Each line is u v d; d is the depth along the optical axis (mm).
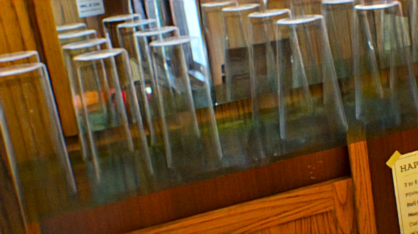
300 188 1556
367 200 1583
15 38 1052
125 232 1454
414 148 1655
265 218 1523
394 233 1679
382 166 1634
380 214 1656
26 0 1048
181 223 1460
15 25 1049
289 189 1564
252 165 1523
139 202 1453
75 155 1114
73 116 1096
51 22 1060
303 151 1558
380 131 1615
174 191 1474
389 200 1658
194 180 1485
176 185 1473
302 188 1554
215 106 1177
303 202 1547
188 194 1486
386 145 1628
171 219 1483
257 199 1527
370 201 1586
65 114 1091
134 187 1443
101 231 1437
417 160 1663
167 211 1477
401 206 1671
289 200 1535
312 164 1572
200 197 1496
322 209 1566
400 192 1663
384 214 1660
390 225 1671
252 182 1530
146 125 1143
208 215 1478
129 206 1447
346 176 1589
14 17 1046
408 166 1657
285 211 1536
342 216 1586
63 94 1085
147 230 1444
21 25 1052
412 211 1684
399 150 1642
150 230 1442
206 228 1481
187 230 1467
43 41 1061
